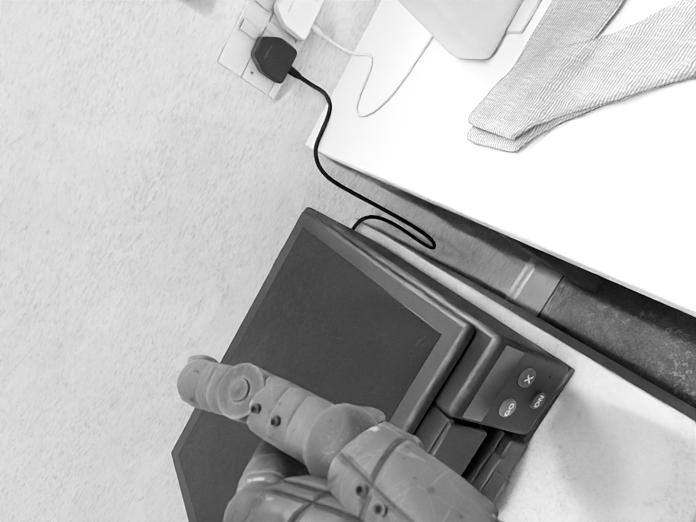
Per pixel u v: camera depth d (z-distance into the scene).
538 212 0.356
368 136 0.562
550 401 0.434
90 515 0.777
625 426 0.393
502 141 0.395
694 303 0.264
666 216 0.289
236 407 0.119
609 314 1.015
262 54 0.602
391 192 0.815
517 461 0.433
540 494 0.423
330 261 0.522
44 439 0.692
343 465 0.098
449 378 0.379
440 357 0.370
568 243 0.330
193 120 0.622
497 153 0.405
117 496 0.788
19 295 0.605
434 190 0.447
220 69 0.614
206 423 0.606
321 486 0.100
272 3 0.601
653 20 0.333
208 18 0.586
